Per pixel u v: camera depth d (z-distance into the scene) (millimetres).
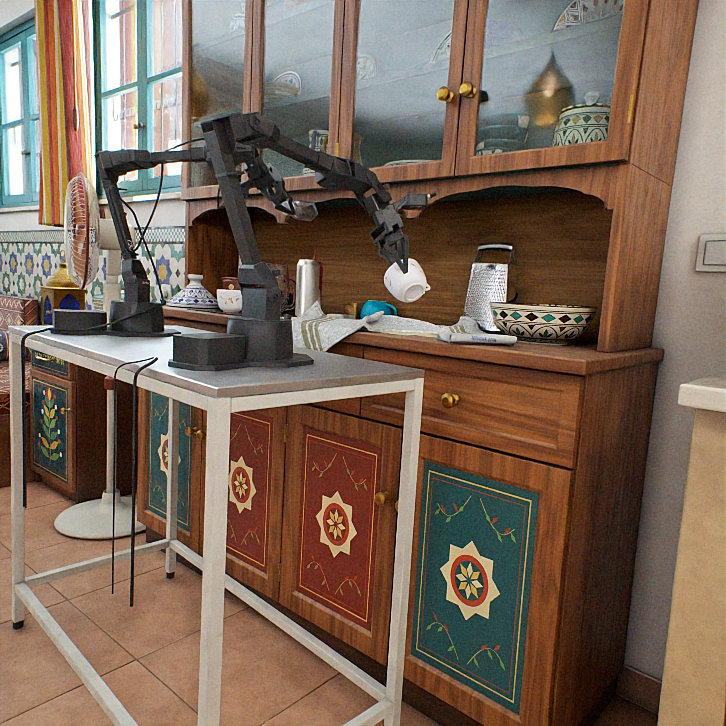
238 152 1489
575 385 1096
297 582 1649
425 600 1362
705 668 853
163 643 1637
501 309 1349
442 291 1800
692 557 854
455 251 1762
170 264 2785
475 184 1394
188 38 2057
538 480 1155
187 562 2060
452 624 1317
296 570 1649
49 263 3647
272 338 1122
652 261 1354
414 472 1204
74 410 2473
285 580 1672
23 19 3715
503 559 1224
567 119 1323
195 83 2067
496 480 1222
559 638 1172
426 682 1367
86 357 1209
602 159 1184
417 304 1863
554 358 1096
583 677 1299
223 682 1493
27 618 1725
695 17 1333
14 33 3861
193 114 2086
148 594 1879
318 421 1547
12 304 3761
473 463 1248
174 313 1920
